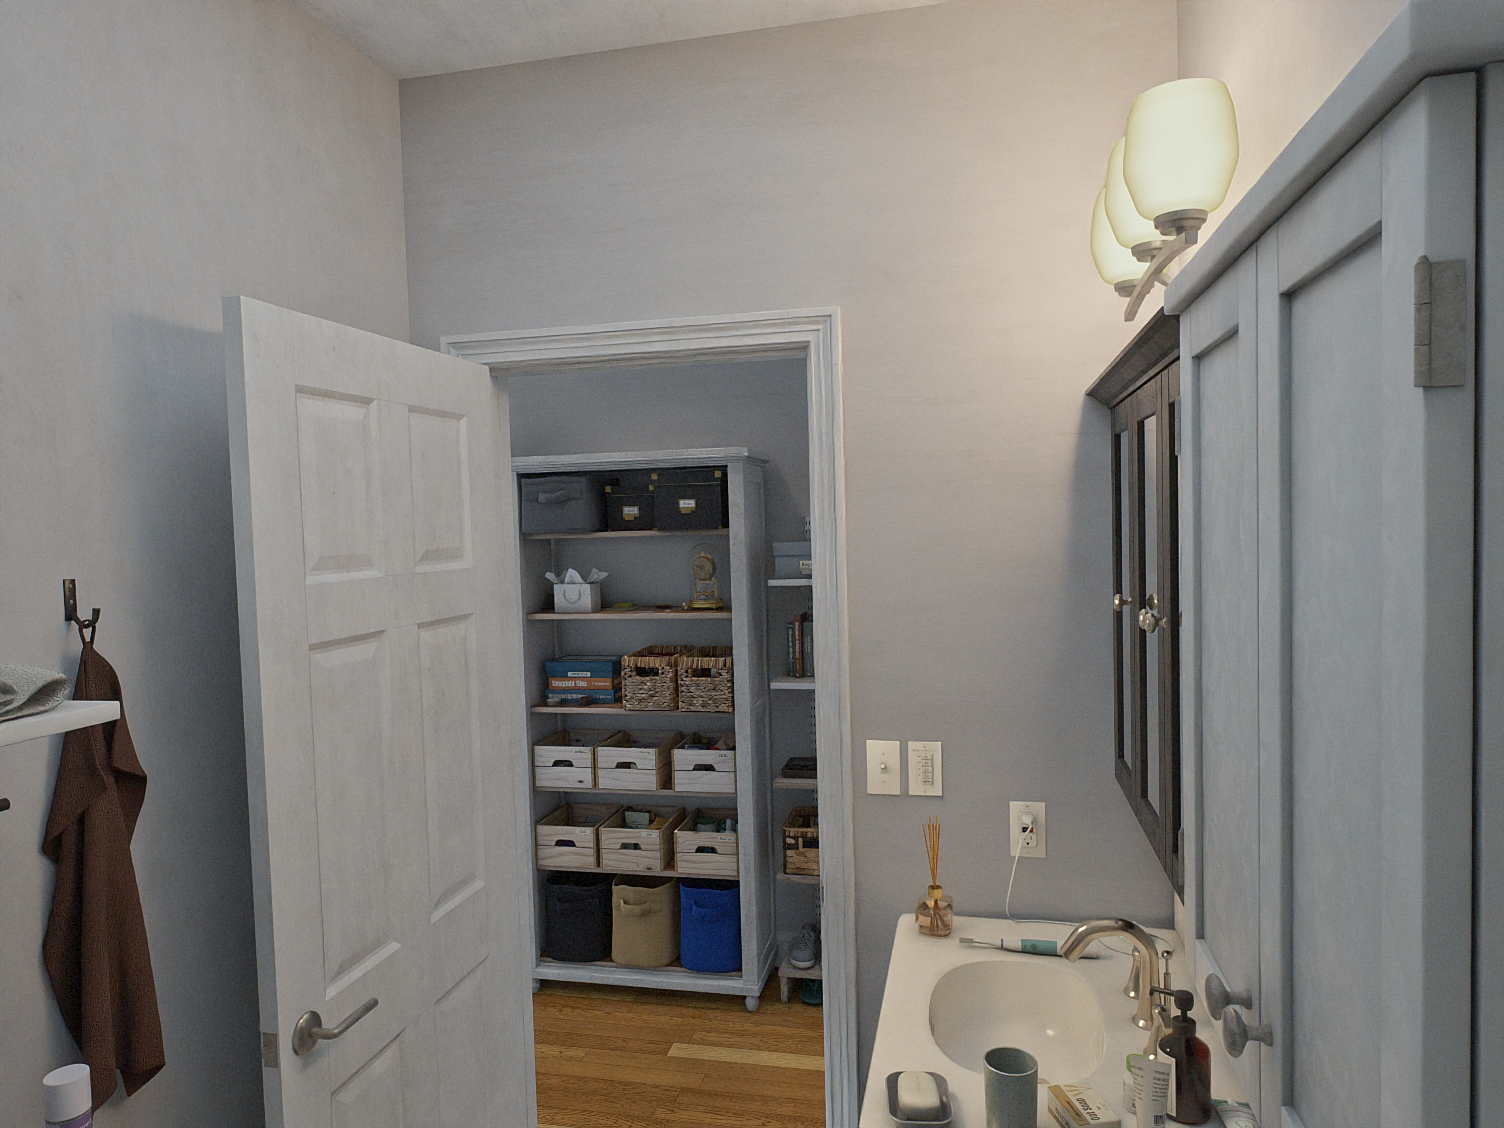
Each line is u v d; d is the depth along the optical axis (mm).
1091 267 1958
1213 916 824
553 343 2200
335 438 1717
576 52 2158
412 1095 1904
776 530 3786
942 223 2016
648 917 3607
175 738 1604
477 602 2173
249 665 1533
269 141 1844
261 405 1541
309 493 1654
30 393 1368
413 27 2030
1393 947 446
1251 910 681
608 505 3626
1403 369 425
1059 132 1958
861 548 2087
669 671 3516
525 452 3997
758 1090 3036
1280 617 608
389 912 1854
